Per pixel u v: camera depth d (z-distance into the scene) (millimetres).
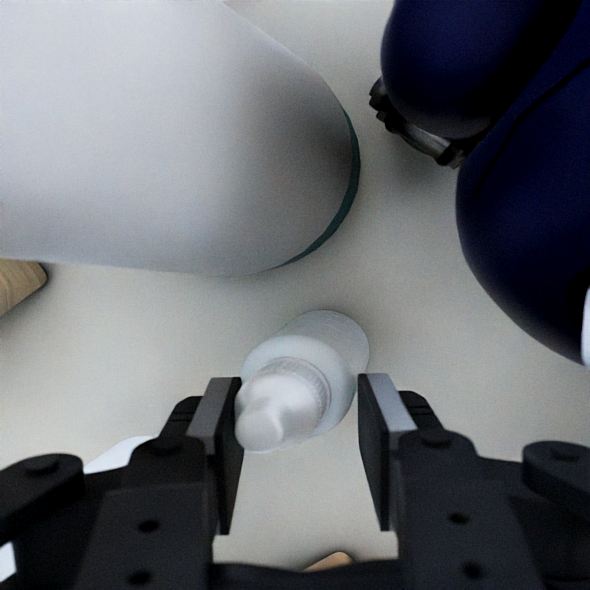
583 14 80
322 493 193
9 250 70
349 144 151
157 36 65
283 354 135
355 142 170
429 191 172
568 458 86
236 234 111
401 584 62
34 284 192
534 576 54
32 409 213
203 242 104
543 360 172
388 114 152
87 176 62
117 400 205
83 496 89
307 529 197
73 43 53
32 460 89
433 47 94
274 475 196
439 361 179
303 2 172
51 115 53
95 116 58
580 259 86
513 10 88
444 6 91
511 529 62
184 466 88
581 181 81
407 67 98
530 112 86
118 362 202
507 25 89
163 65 66
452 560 57
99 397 206
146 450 94
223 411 113
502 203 93
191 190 83
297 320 166
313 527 196
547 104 83
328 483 192
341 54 172
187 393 198
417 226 174
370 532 192
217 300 191
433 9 92
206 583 63
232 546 204
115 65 58
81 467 89
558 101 82
